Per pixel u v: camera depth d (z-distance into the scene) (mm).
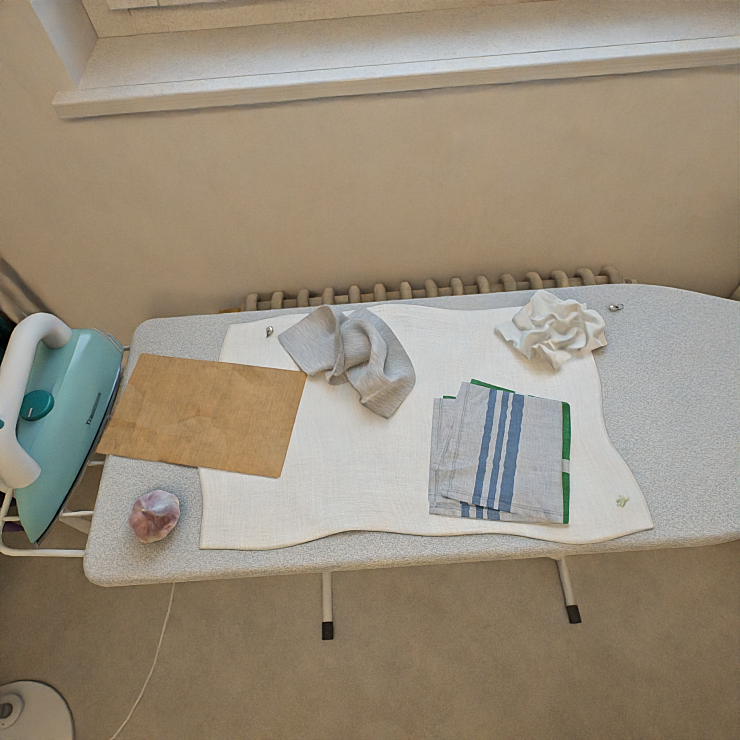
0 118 758
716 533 591
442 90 759
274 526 618
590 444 650
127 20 778
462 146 839
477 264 1076
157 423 698
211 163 840
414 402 694
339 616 1370
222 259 1023
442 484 629
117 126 778
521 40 736
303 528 615
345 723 1248
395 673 1297
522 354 725
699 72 758
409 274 1090
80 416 678
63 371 681
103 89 724
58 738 1245
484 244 1028
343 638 1343
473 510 614
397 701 1266
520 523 606
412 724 1241
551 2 786
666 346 721
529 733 1220
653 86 772
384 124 799
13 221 917
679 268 1121
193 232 961
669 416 667
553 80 756
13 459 587
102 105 719
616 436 657
